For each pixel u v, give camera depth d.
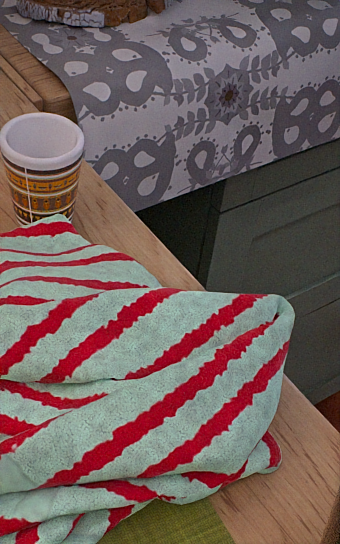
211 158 0.697
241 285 0.993
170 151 0.661
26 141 0.467
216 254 0.894
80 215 0.497
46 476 0.336
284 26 0.681
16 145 0.462
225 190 0.819
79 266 0.419
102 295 0.379
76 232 0.461
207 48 0.643
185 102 0.640
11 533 0.335
